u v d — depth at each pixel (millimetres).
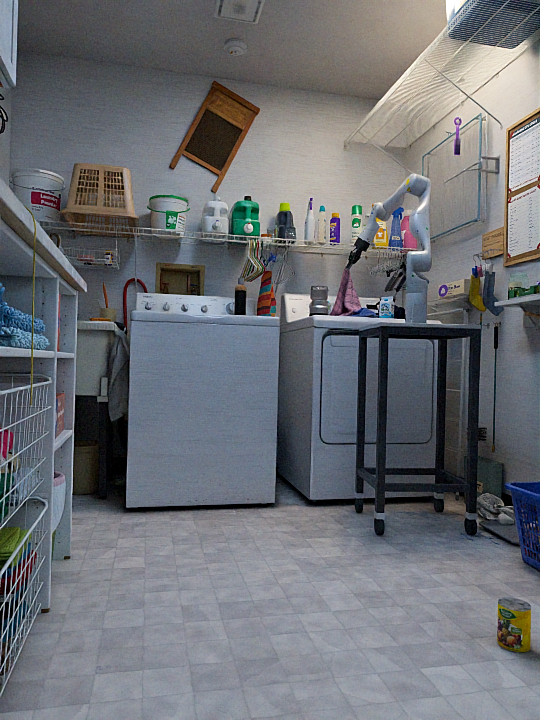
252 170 3419
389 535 2188
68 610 1466
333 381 2619
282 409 3176
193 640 1325
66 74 3179
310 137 3501
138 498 2429
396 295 3630
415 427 2712
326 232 3524
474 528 2186
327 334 2664
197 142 3332
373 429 2663
